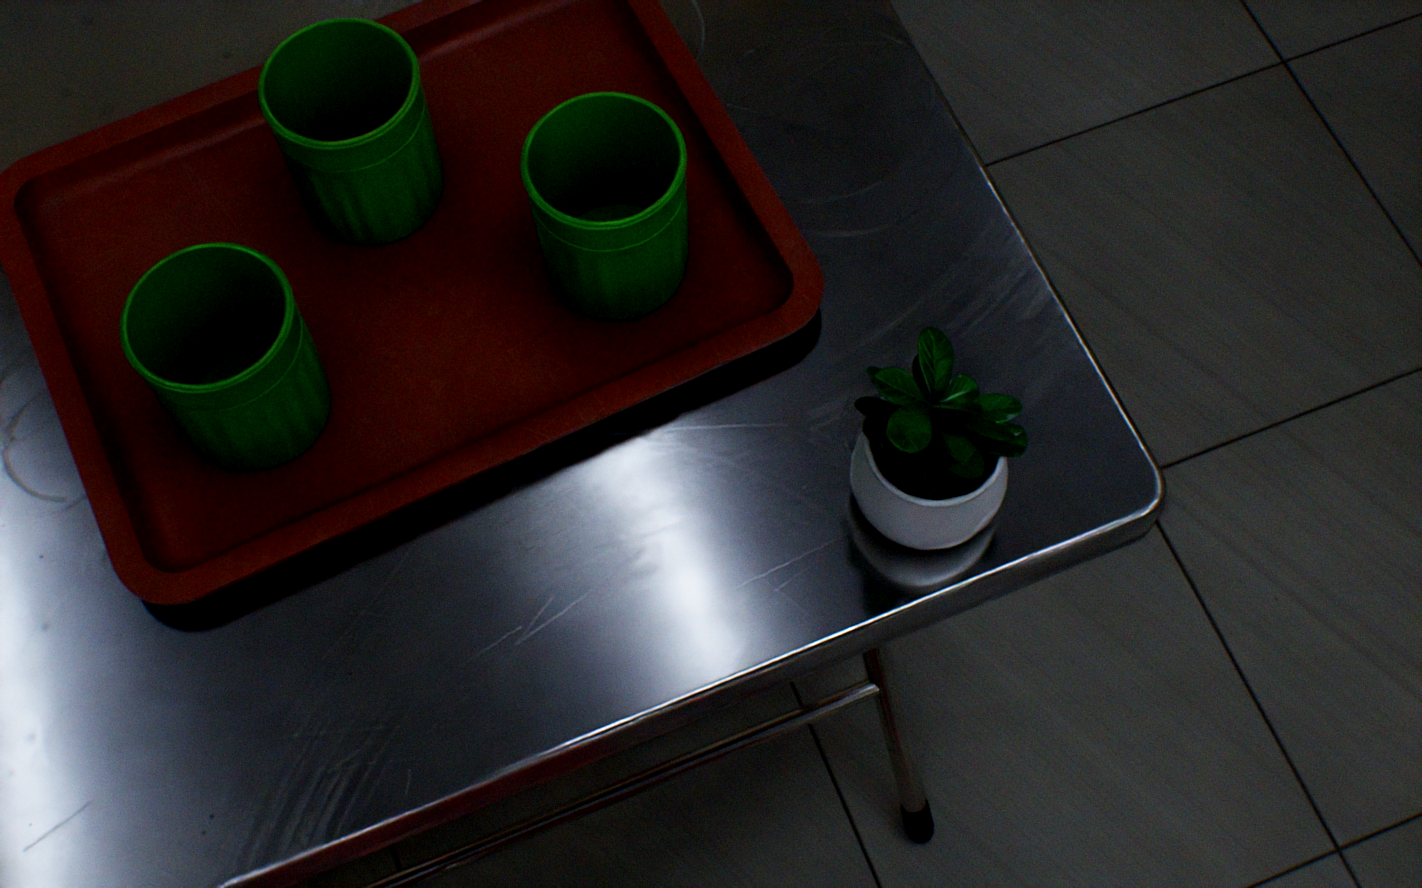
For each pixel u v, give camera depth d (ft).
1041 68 6.365
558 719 2.766
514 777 2.750
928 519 2.754
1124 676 5.333
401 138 2.925
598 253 2.855
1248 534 5.532
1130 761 5.215
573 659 2.810
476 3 3.323
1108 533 2.900
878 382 2.620
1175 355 5.824
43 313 3.034
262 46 3.378
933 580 2.858
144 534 2.872
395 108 3.166
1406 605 5.416
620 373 3.025
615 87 3.300
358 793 2.719
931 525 2.764
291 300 2.727
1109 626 5.406
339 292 3.110
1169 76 6.339
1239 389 5.762
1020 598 5.452
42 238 3.159
